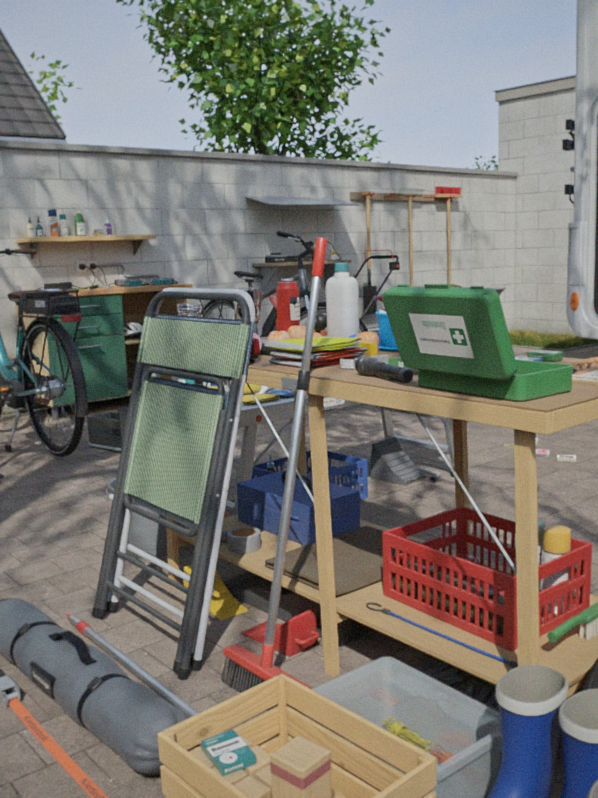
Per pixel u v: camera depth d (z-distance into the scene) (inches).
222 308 260.31
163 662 82.14
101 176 227.99
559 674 55.00
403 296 59.76
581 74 174.38
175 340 87.70
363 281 299.82
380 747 56.17
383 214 302.51
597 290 180.66
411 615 75.42
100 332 211.57
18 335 169.65
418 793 51.71
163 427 87.07
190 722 57.95
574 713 52.13
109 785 62.86
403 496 134.88
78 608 95.51
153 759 61.87
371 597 79.67
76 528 124.12
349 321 96.86
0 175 209.63
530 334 342.96
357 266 296.94
